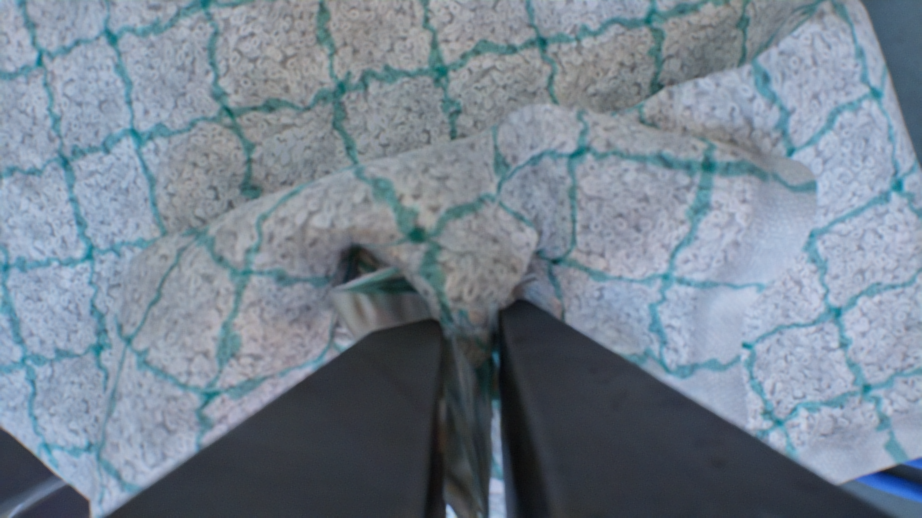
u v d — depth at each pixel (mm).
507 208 93
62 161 126
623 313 105
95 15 119
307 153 118
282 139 116
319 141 118
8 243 130
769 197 96
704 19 117
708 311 110
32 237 129
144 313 98
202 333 88
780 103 103
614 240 97
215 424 93
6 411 134
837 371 129
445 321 88
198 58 114
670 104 104
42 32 123
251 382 92
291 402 59
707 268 101
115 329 106
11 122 127
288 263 84
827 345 128
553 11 115
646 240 97
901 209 119
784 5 118
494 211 91
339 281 95
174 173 117
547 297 104
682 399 59
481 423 89
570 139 96
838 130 109
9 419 134
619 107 120
